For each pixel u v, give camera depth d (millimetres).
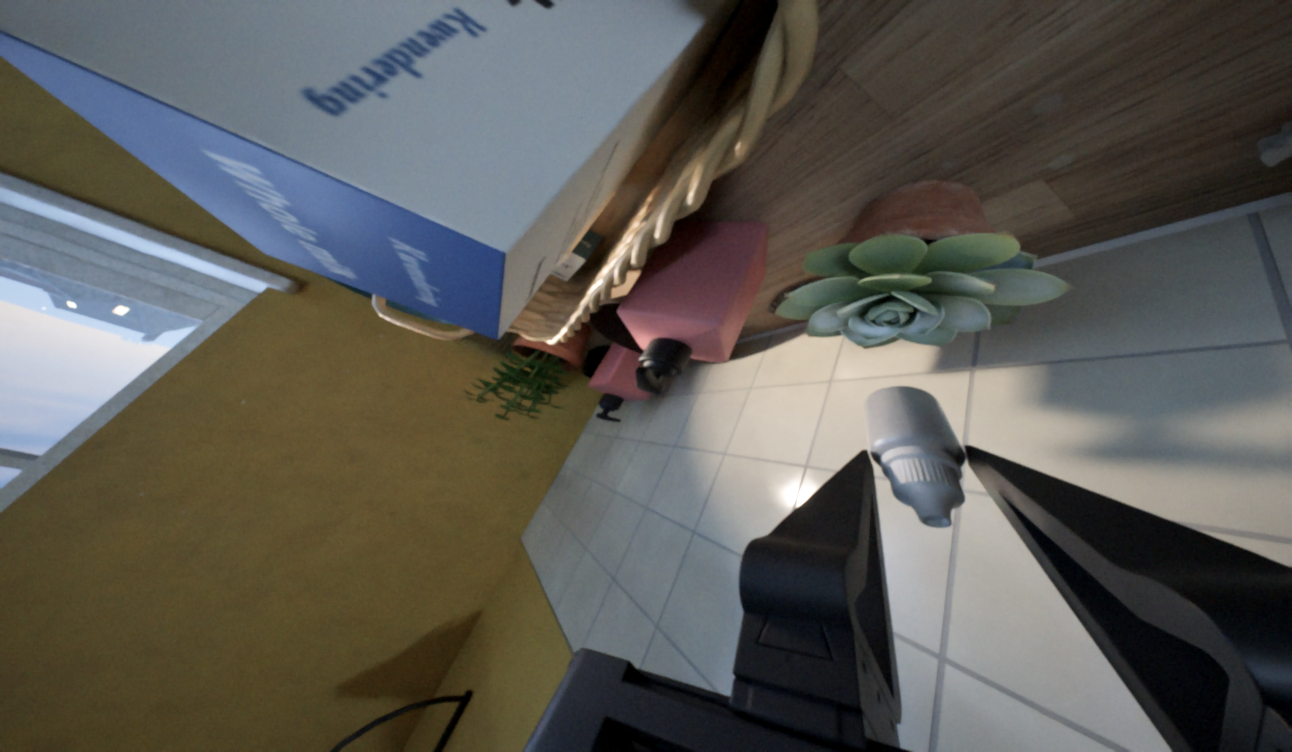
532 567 592
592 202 119
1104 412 171
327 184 56
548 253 103
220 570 547
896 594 193
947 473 101
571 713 65
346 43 59
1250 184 166
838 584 65
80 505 503
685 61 106
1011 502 91
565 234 109
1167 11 126
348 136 56
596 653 74
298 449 611
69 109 572
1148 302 182
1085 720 129
